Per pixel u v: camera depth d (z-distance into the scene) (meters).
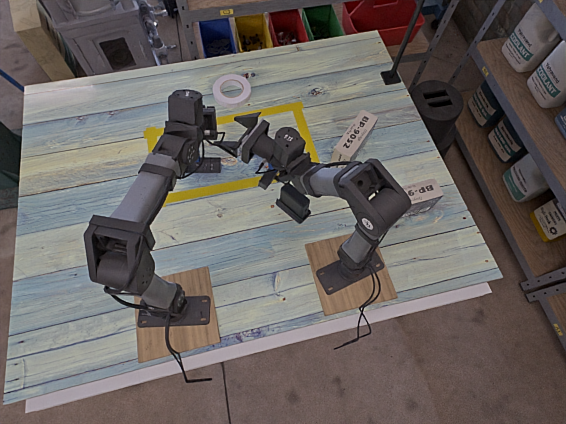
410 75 2.412
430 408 1.590
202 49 1.800
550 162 1.541
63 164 1.158
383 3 1.858
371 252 0.756
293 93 1.294
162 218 1.083
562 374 1.656
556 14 1.390
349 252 0.848
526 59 1.682
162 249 1.041
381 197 0.650
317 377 1.634
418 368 1.656
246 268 1.020
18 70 2.385
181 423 1.554
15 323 0.953
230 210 1.096
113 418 1.561
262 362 1.658
